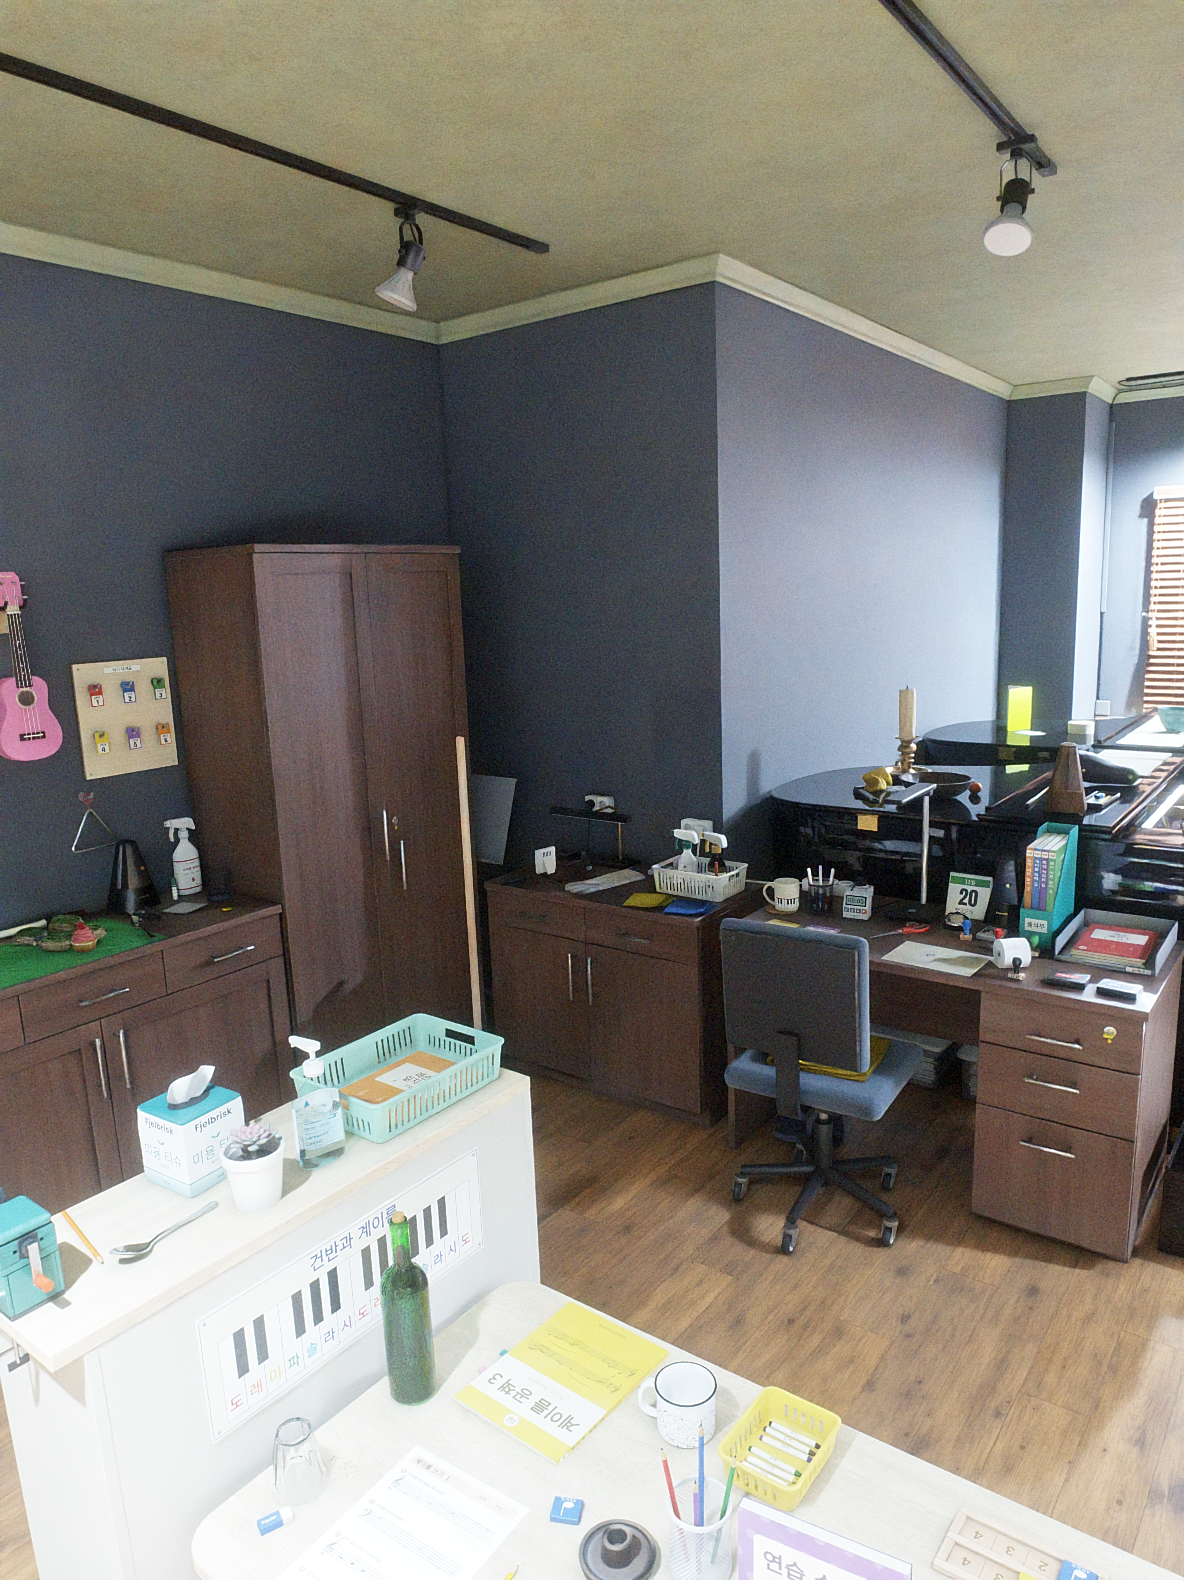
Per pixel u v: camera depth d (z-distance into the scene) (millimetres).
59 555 3087
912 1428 2228
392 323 3977
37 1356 1278
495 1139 1895
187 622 3321
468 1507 1422
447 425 4254
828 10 1940
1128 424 6195
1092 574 6216
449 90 2209
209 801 3422
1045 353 5087
